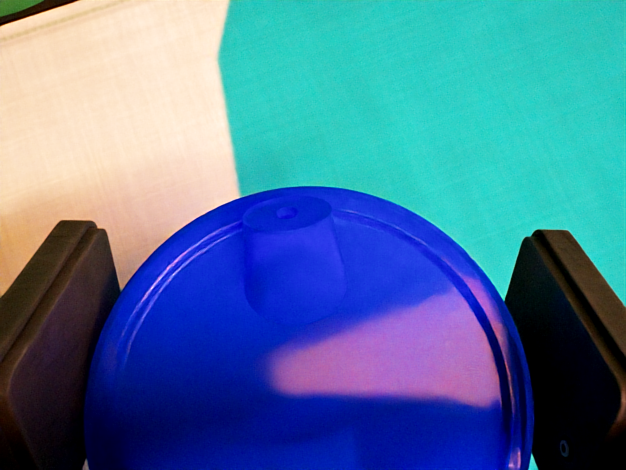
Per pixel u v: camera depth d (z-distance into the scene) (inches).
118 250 7.17
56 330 3.01
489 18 7.81
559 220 7.36
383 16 7.78
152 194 7.30
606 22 7.84
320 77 7.61
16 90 7.49
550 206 7.39
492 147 7.51
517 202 7.39
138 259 7.16
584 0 7.89
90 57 7.59
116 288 3.96
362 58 7.67
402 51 7.70
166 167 7.36
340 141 7.47
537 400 3.52
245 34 7.69
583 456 2.93
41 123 7.42
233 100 7.53
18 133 7.39
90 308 3.49
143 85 7.54
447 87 7.63
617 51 7.78
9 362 2.61
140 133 7.43
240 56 7.64
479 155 7.48
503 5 7.85
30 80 7.51
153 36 7.66
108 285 3.80
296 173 7.39
